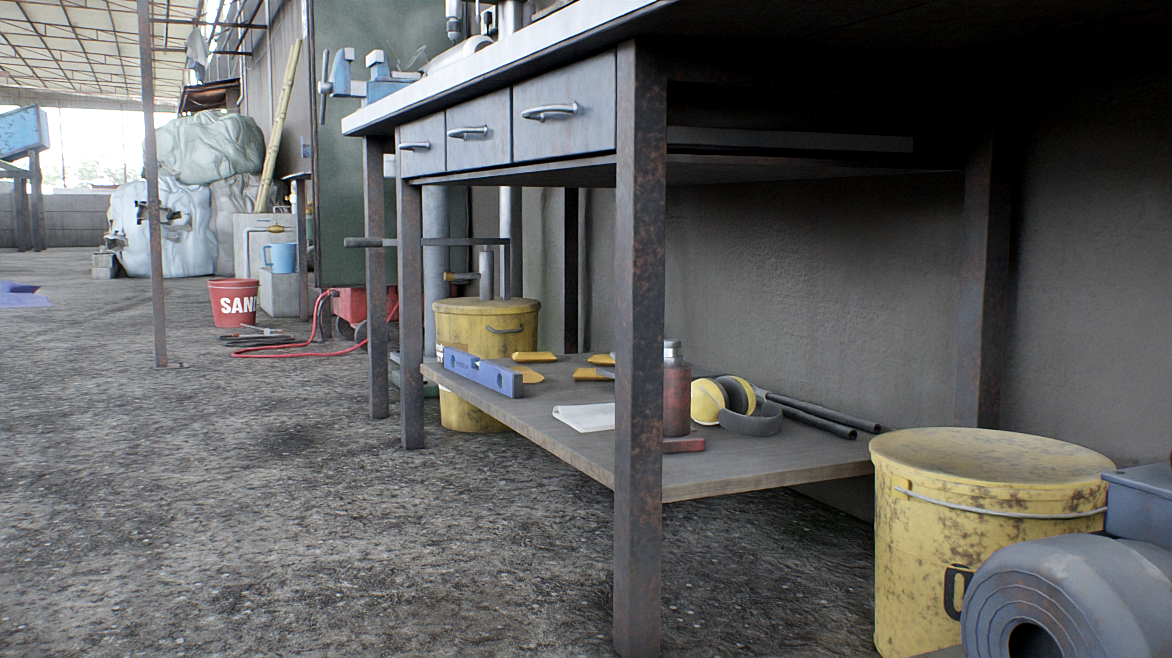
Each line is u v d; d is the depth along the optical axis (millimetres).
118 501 1988
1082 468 1213
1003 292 1489
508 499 2005
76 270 9754
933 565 1199
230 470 2226
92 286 7682
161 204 8761
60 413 2852
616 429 1276
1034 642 821
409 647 1323
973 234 1485
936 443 1341
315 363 3804
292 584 1546
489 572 1598
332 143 3846
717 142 1312
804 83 1298
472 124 1791
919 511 1206
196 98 15741
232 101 14525
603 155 1449
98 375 3514
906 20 1080
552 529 1815
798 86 1294
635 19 1077
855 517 1894
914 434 1395
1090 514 1142
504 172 1698
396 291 4137
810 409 1787
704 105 1303
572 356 2528
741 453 1510
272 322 5216
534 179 1929
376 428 2661
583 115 1329
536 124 1493
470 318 2565
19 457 2343
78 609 1450
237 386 3298
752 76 1262
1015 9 1023
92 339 4502
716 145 1314
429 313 3767
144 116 3544
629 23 1099
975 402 1497
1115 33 1160
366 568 1615
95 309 5880
